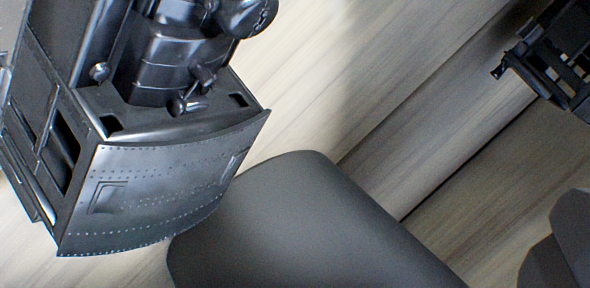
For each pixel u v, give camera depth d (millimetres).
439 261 238
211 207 138
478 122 344
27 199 127
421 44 246
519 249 360
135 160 110
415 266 224
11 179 130
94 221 117
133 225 122
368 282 215
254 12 99
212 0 99
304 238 224
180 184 121
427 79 276
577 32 249
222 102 123
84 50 106
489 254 366
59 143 115
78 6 104
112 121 146
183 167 117
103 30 105
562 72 251
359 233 227
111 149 106
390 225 238
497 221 366
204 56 112
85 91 111
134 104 114
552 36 253
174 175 117
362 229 229
